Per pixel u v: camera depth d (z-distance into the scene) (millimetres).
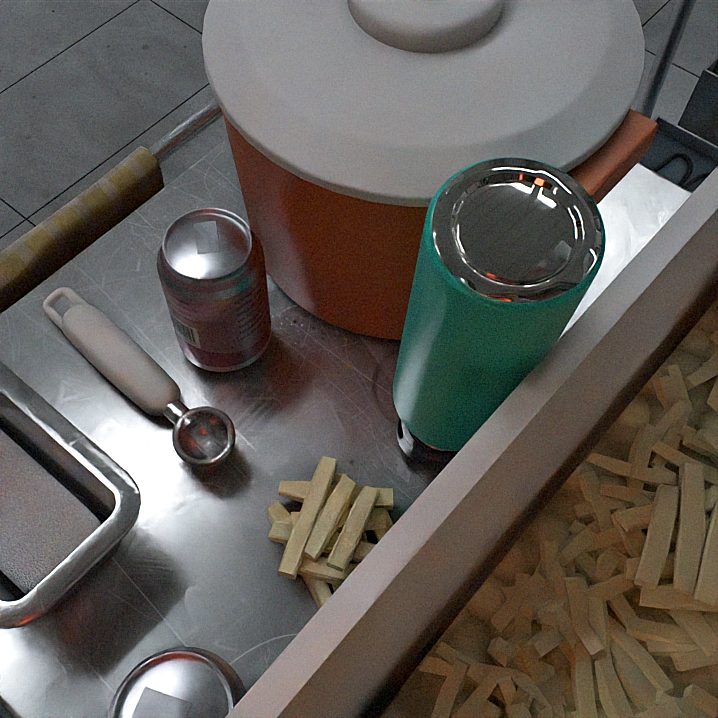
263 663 549
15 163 1905
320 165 508
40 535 565
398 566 374
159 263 570
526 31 537
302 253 600
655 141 1416
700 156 1401
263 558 581
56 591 505
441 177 500
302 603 567
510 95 516
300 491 581
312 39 536
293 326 669
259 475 609
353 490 573
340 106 513
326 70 524
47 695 541
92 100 1996
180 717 428
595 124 521
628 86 538
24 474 583
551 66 527
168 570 577
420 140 502
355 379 646
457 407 470
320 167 508
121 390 624
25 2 2147
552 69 526
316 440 622
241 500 601
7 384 570
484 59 525
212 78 544
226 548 584
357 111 511
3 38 2087
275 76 526
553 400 421
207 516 595
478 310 370
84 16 2127
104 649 554
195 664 441
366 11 524
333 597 368
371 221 532
